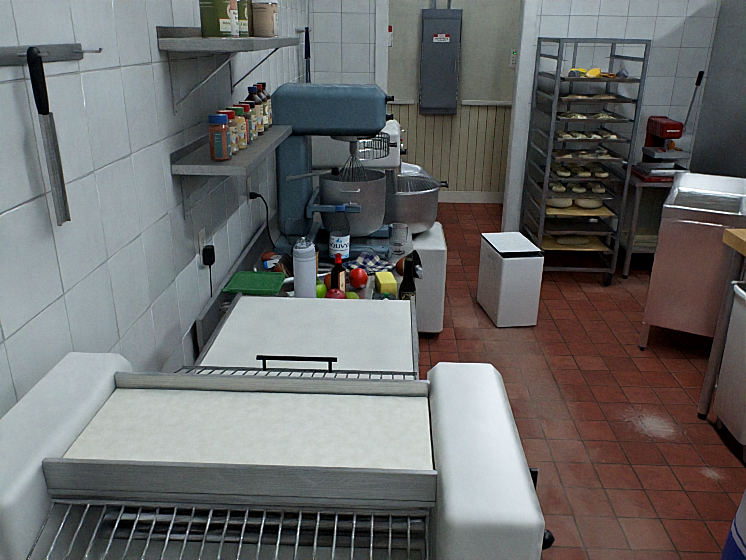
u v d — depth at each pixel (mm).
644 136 4788
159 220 1754
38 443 875
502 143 6422
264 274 2405
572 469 2601
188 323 2024
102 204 1409
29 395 988
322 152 3308
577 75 4031
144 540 977
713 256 3225
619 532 2276
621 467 2618
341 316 1751
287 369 1368
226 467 833
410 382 1040
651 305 3450
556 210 4390
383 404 1022
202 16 1724
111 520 1017
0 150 1041
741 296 2591
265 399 1032
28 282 1130
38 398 981
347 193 2806
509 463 846
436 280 3512
